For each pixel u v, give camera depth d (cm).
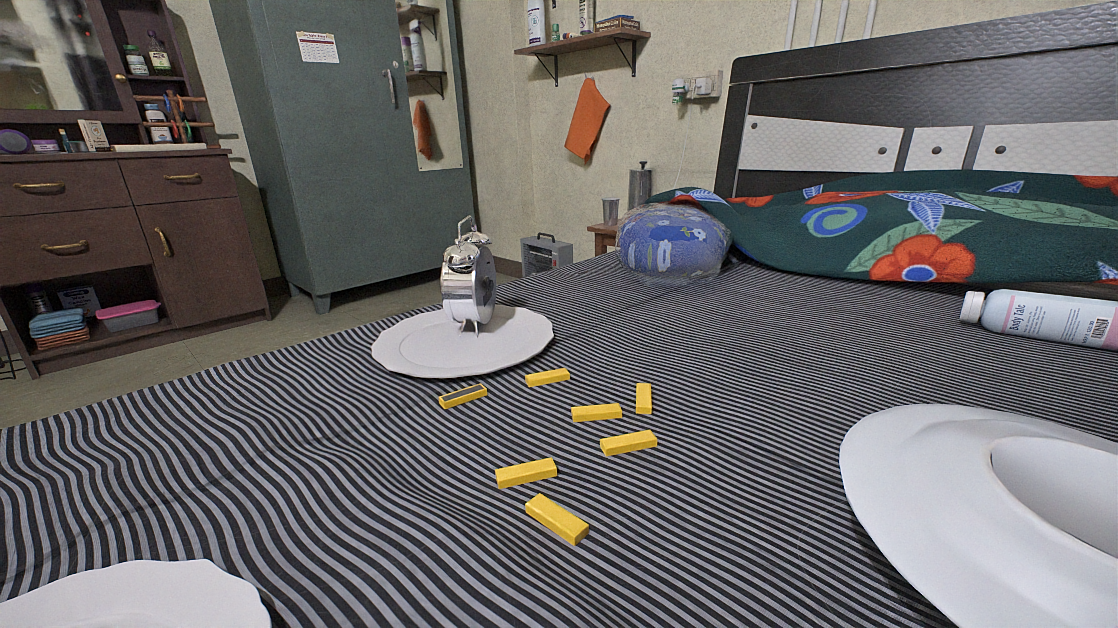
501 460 46.9
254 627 30.5
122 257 186.3
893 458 36.4
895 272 88.1
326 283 229.3
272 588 34.6
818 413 52.8
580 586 32.8
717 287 94.7
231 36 209.7
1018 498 30.5
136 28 203.5
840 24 146.5
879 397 55.4
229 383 63.9
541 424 52.4
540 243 233.7
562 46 206.3
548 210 262.5
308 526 39.7
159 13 205.4
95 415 57.4
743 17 167.7
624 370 63.5
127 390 169.0
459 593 32.5
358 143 224.7
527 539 37.2
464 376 63.4
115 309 200.5
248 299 218.5
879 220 94.6
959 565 28.5
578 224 249.5
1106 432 48.4
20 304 198.9
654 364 64.8
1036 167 108.2
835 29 150.4
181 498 43.3
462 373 61.2
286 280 259.3
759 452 46.8
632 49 200.2
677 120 195.0
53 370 184.4
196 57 220.3
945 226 86.4
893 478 34.5
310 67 204.6
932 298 84.9
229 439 50.8
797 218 106.4
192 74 220.6
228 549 38.0
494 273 80.3
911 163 123.1
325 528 39.3
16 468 48.4
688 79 182.9
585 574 34.3
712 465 45.2
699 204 112.9
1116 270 70.2
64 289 202.4
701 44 180.2
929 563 28.9
